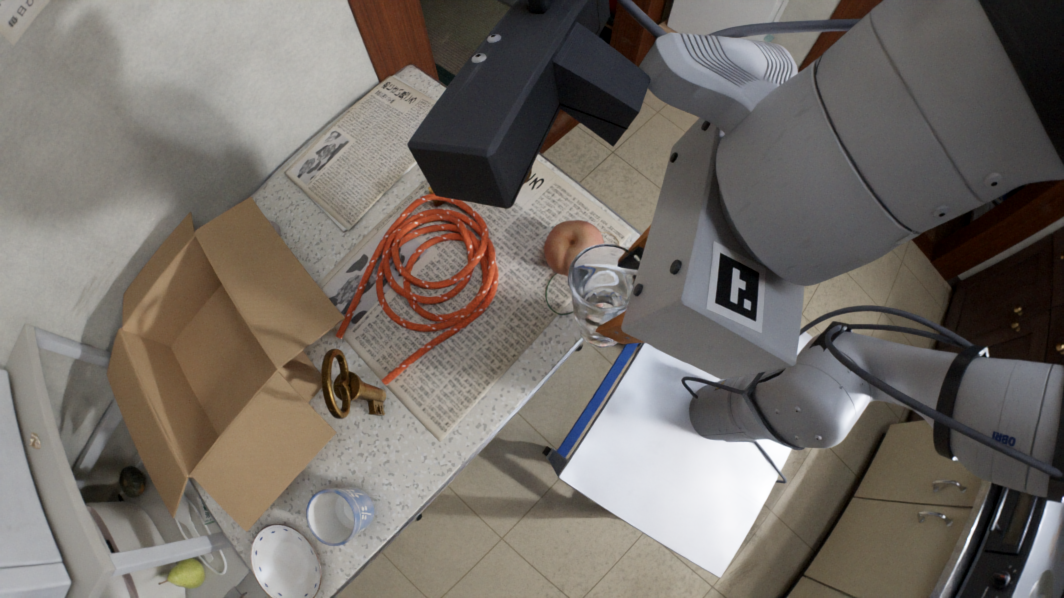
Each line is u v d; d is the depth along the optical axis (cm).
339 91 64.3
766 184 12.4
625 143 148.9
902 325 130.1
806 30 13.8
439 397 53.9
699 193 16.6
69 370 45.2
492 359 55.3
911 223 9.6
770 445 62.1
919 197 8.6
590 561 109.5
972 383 19.7
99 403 54.9
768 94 12.9
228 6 37.5
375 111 66.8
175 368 51.6
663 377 65.3
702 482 60.6
